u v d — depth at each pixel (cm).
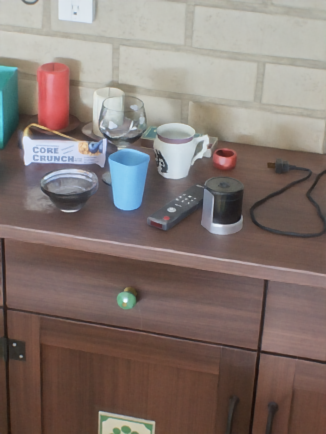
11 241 199.1
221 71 223.4
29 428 220.0
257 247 191.9
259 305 193.1
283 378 199.4
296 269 186.0
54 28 227.6
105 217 199.3
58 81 222.8
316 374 197.2
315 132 224.8
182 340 200.6
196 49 222.7
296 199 208.2
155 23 221.9
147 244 191.4
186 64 224.5
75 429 218.4
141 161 201.4
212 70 223.7
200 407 208.2
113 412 213.9
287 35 216.5
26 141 214.2
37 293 203.4
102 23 224.6
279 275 187.0
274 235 195.9
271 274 187.3
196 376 204.9
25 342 209.6
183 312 197.6
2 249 201.0
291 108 223.9
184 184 211.9
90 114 235.1
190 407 208.8
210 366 202.0
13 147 223.5
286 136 226.7
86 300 201.5
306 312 191.4
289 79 220.6
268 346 196.8
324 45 215.7
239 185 194.5
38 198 204.7
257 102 225.0
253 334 196.3
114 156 200.2
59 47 229.4
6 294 207.4
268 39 217.8
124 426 214.2
